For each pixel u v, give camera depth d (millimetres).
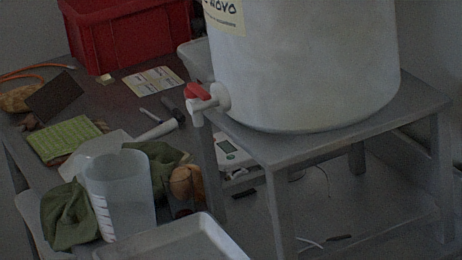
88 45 2518
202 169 1842
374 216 1843
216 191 1854
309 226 1845
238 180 1878
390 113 1609
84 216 1951
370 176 1965
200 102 1613
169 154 1990
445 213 1710
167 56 2604
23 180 2716
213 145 1817
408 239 1765
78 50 2613
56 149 2201
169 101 2330
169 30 2581
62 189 2062
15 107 2399
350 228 1821
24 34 2668
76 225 1947
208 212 1875
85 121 2302
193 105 1609
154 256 1822
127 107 2377
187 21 2596
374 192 1913
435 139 1655
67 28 2640
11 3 2624
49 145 2223
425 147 1923
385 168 1983
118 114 2351
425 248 1735
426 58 1822
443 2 1715
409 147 1894
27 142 2290
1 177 2783
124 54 2560
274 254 1783
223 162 2040
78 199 1938
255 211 1913
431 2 1750
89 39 2509
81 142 2216
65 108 2419
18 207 2629
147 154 1963
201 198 1948
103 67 2549
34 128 2335
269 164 1523
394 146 1947
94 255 1801
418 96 1646
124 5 2501
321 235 1814
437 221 1730
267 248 1802
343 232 1813
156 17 2560
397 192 1902
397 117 1594
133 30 2547
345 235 1792
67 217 1928
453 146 1829
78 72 2595
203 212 1877
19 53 2681
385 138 1970
